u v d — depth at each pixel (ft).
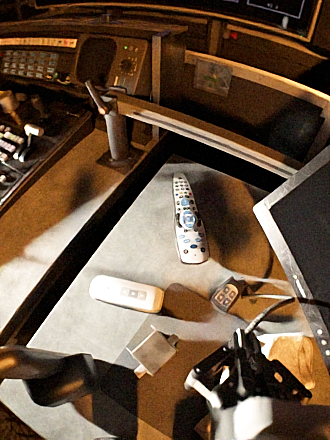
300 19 1.778
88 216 1.552
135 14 3.262
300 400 0.591
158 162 2.354
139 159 1.859
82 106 2.202
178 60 1.694
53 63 1.880
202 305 1.242
